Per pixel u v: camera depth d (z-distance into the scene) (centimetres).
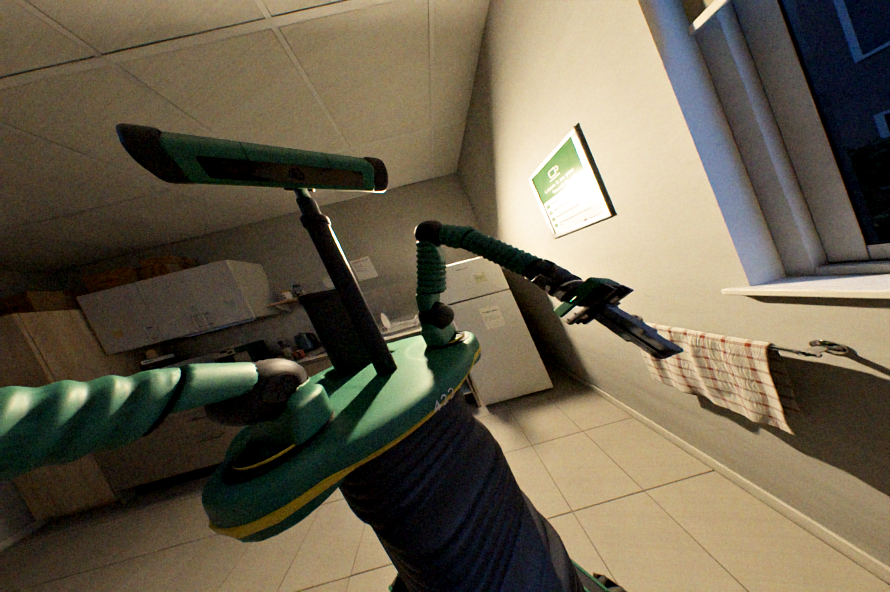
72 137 86.6
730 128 45.0
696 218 49.8
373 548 77.1
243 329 192.7
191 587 79.9
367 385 39.4
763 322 46.8
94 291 160.3
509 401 141.4
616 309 29.0
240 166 32.6
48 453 14.1
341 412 31.5
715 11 37.5
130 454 136.9
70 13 57.3
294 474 22.0
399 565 33.3
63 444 14.6
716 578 51.9
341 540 82.6
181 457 138.0
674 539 60.1
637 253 66.9
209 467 145.3
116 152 97.1
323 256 41.3
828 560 50.3
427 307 51.5
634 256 68.3
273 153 34.0
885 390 36.3
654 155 52.1
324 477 23.1
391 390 34.7
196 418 137.5
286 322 193.8
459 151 163.5
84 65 67.4
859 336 36.4
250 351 171.8
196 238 189.6
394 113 114.7
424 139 140.5
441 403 32.1
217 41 69.9
